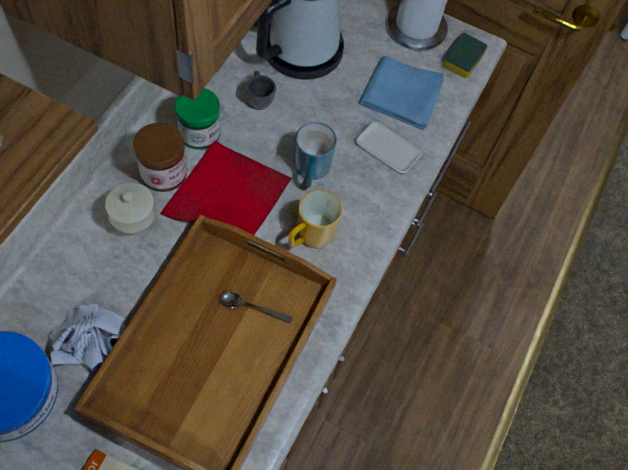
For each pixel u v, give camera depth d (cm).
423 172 160.7
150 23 93.9
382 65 171.6
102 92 145.1
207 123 151.0
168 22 91.9
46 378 126.1
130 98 152.1
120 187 144.7
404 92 169.0
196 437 130.3
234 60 170.3
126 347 136.1
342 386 230.9
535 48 194.7
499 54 178.7
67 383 133.5
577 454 227.6
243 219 151.6
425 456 223.3
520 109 214.2
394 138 163.5
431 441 225.5
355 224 153.5
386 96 168.1
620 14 315.1
